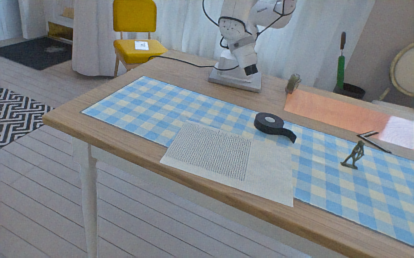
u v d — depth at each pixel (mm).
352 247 493
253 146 721
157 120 771
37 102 2195
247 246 1332
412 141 859
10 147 1714
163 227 1362
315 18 1984
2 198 1384
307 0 2028
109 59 2644
